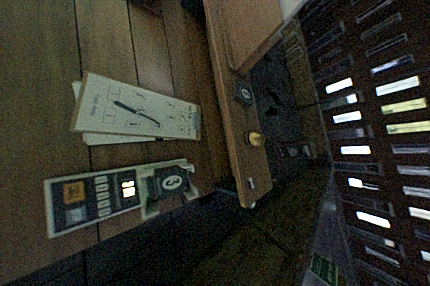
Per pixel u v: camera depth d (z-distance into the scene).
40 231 0.180
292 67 5.291
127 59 0.300
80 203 0.193
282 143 2.711
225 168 0.470
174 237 1.053
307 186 2.744
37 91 0.199
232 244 1.337
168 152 0.330
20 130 0.183
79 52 0.243
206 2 0.320
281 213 1.823
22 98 0.189
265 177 0.370
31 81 0.197
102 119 0.239
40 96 0.200
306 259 1.022
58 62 0.221
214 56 0.319
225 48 0.333
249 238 1.398
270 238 1.338
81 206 0.191
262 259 1.131
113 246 0.790
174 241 1.047
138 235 0.886
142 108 0.292
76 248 0.199
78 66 0.238
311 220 1.598
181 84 0.397
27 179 0.180
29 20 0.206
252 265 1.084
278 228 1.513
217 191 1.465
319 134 4.732
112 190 0.221
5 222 0.163
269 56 3.872
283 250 1.202
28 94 0.193
